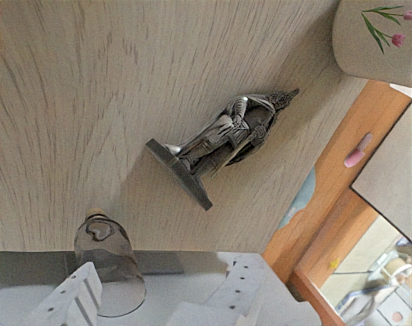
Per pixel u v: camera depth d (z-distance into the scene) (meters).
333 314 1.943
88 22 0.092
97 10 0.092
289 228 1.585
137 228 0.199
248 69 0.150
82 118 0.113
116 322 0.214
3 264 0.171
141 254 0.282
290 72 0.169
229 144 0.175
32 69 0.093
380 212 1.496
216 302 0.079
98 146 0.130
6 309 0.153
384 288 4.739
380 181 1.459
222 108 0.157
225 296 0.083
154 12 0.100
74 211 0.150
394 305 6.118
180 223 0.227
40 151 0.112
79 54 0.096
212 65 0.134
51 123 0.107
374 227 2.392
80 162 0.130
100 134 0.126
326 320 1.937
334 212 1.750
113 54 0.102
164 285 0.280
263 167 0.236
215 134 0.153
